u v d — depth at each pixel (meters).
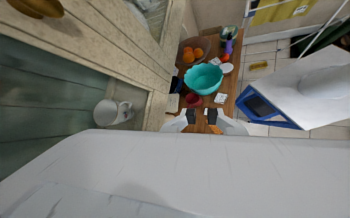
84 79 0.276
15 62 0.184
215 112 0.087
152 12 0.300
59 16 0.068
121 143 0.056
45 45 0.078
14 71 0.184
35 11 0.061
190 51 0.574
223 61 0.521
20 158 0.201
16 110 0.191
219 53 0.562
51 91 0.226
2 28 0.063
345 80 0.293
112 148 0.054
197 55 0.558
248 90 0.584
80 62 0.098
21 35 0.069
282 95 0.457
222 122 0.078
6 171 0.190
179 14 0.257
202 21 1.102
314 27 1.035
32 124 0.209
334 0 0.812
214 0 0.894
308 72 0.436
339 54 0.408
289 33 1.130
